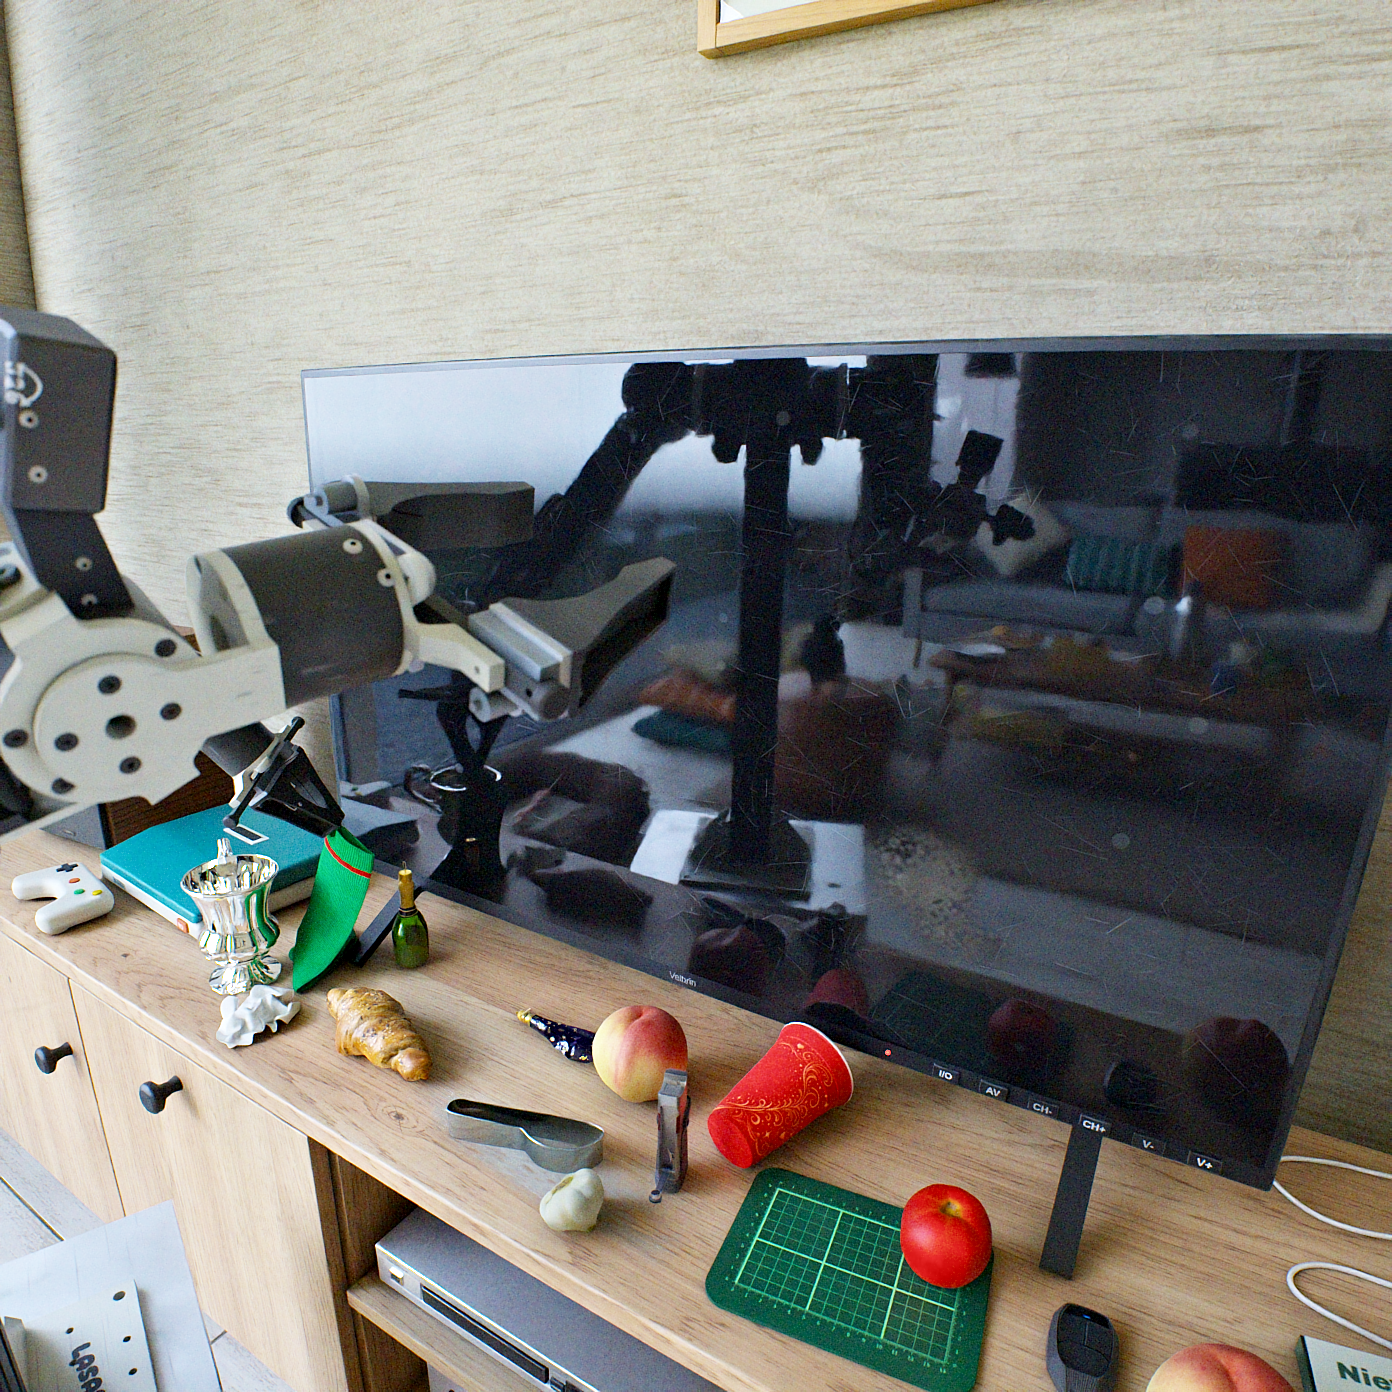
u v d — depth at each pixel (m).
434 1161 0.683
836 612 0.660
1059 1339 0.535
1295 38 0.646
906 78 0.798
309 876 1.069
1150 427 0.526
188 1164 0.883
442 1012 0.869
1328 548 0.493
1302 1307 0.563
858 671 0.662
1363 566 0.486
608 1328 0.708
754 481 0.670
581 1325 0.710
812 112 0.849
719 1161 0.692
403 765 0.961
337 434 0.894
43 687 0.223
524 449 0.775
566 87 0.978
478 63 1.029
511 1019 0.862
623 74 0.939
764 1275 0.588
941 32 0.773
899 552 0.625
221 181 1.311
